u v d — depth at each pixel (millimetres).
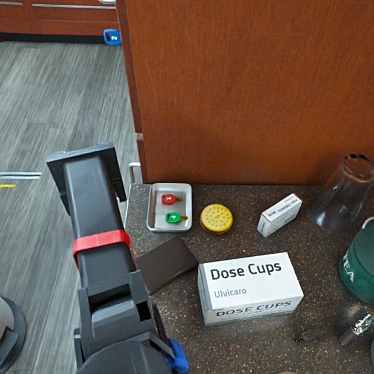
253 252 663
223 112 619
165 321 580
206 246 670
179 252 645
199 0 474
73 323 1468
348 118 631
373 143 679
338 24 500
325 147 687
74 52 2810
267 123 639
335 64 548
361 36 514
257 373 535
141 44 522
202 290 556
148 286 603
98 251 346
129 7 481
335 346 561
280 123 639
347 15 491
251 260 569
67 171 424
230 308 528
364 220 714
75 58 2755
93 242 349
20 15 2692
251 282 546
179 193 747
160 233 687
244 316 567
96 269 332
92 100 2424
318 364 544
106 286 316
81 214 378
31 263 1639
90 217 375
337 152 697
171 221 694
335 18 494
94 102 2411
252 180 765
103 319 295
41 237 1727
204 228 690
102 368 217
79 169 425
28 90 2482
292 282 547
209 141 673
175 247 652
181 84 575
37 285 1571
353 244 586
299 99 598
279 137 666
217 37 513
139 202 735
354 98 597
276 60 542
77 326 1461
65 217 1803
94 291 313
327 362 546
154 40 517
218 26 501
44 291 1554
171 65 548
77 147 2130
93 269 332
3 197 1881
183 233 688
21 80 2556
